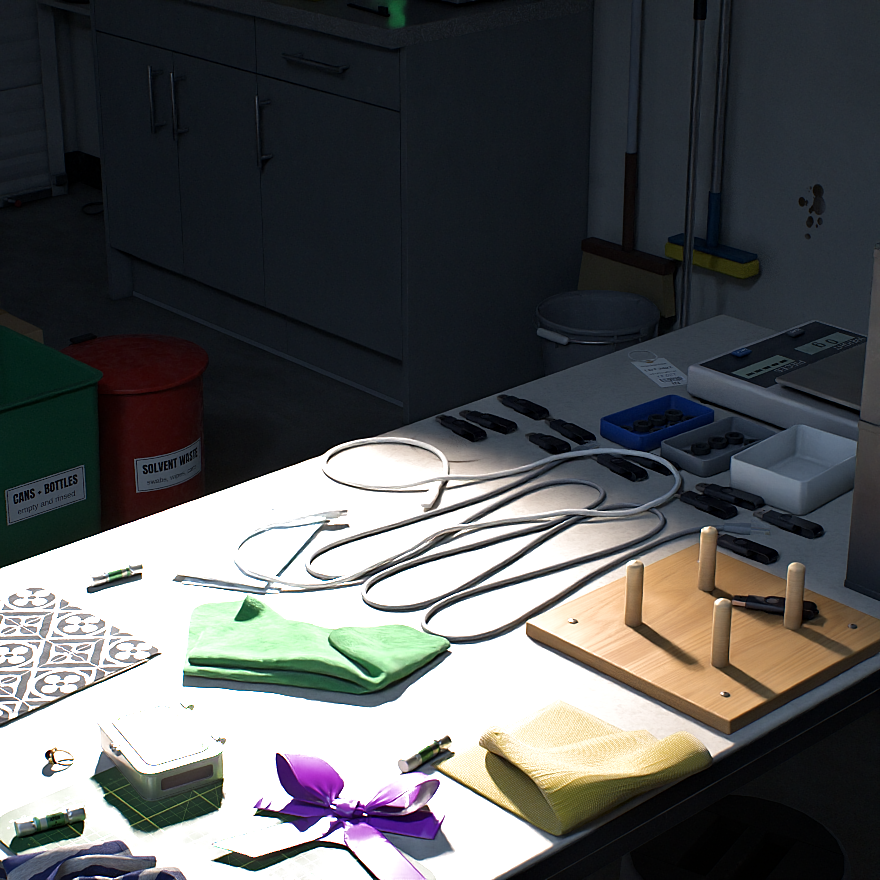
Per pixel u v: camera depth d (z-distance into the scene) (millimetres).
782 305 4484
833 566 1980
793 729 1730
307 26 4457
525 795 1604
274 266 4856
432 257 4535
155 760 1601
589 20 4658
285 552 1996
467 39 4413
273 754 1665
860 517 1904
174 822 1569
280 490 2144
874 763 3322
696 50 4028
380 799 1572
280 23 4588
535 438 2251
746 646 1801
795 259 4422
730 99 4435
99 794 1605
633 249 4711
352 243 4611
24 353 3728
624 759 1624
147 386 3734
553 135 4688
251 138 4786
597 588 1937
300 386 4862
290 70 4608
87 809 1585
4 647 1827
